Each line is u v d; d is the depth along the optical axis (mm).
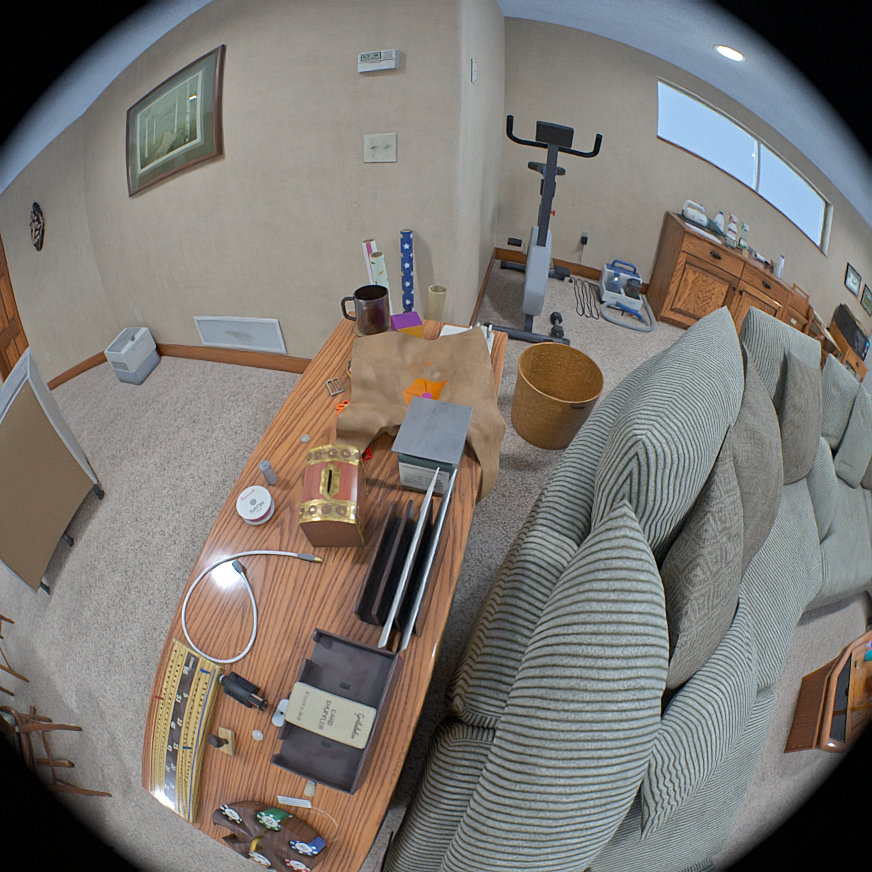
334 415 732
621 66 1073
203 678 389
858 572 518
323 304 1532
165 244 1372
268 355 1831
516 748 295
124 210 1172
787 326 806
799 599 599
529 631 511
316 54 621
